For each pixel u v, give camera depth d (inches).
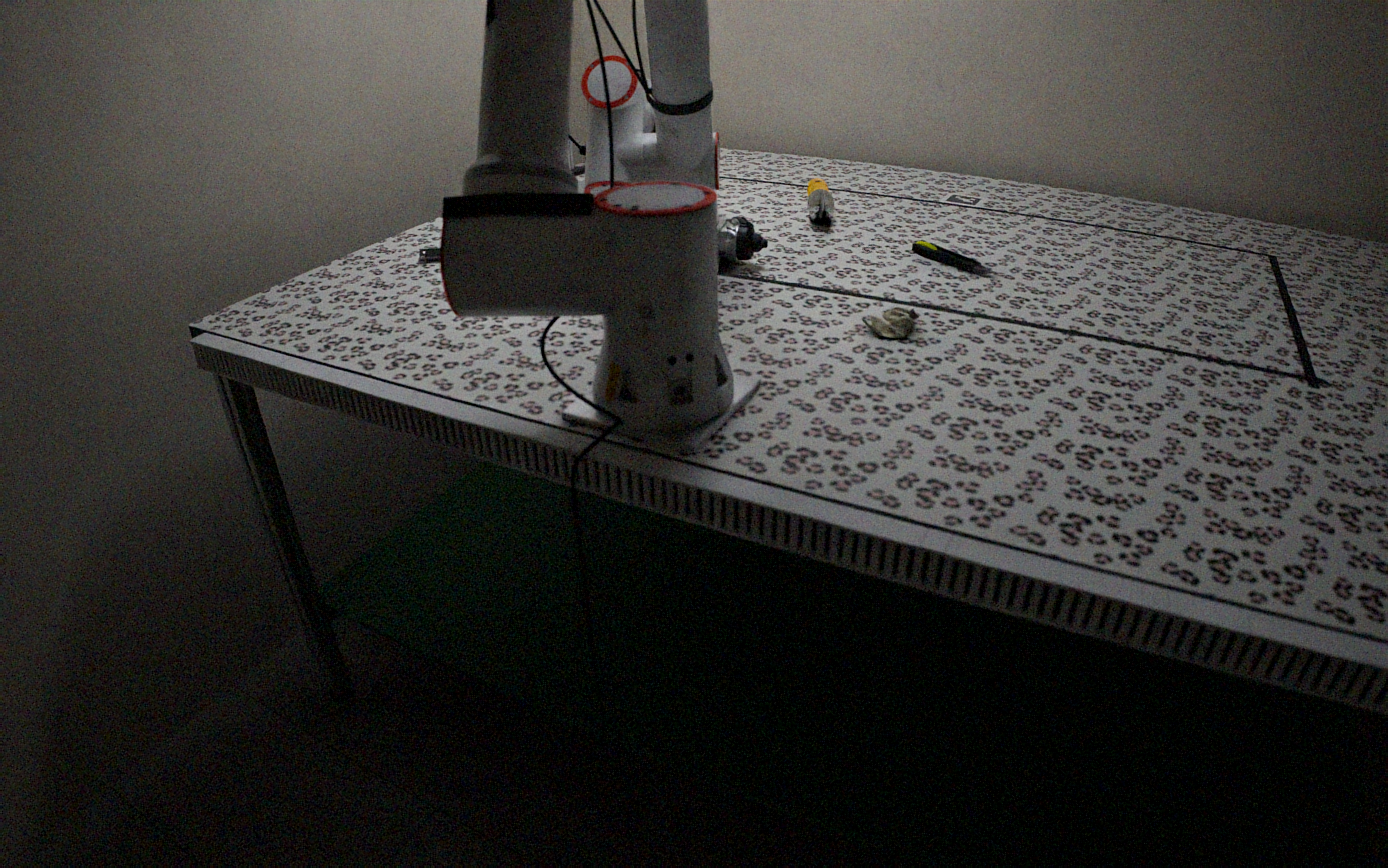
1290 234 56.94
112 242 46.01
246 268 55.31
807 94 75.15
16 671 45.05
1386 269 50.51
